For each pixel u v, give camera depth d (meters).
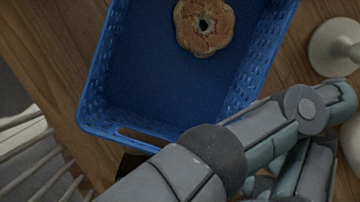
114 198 0.080
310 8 0.460
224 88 0.477
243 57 0.464
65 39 0.454
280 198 0.099
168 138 0.436
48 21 0.447
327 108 0.117
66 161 0.823
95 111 0.423
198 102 0.481
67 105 0.479
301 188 0.102
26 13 0.443
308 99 0.113
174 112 0.483
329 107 0.119
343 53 0.441
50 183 0.718
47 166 1.306
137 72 0.464
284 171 0.115
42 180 1.321
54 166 1.307
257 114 0.110
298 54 0.477
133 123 0.444
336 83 0.128
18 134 1.265
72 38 0.455
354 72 0.488
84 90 0.358
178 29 0.426
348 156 0.449
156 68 0.464
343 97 0.123
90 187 0.845
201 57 0.439
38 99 0.475
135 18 0.445
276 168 0.169
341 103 0.121
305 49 0.475
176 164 0.087
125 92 0.471
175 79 0.470
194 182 0.084
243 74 0.438
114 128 0.403
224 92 0.479
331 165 0.127
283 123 0.107
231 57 0.465
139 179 0.084
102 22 0.451
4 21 0.444
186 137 0.098
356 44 0.404
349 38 0.460
